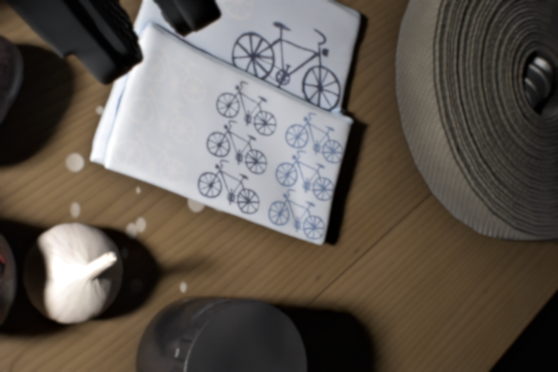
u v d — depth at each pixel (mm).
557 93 696
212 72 518
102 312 478
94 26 153
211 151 513
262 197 532
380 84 625
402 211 628
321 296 575
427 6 617
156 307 499
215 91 520
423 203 642
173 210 511
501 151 634
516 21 722
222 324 438
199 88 513
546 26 682
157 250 503
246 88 534
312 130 559
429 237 643
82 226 450
